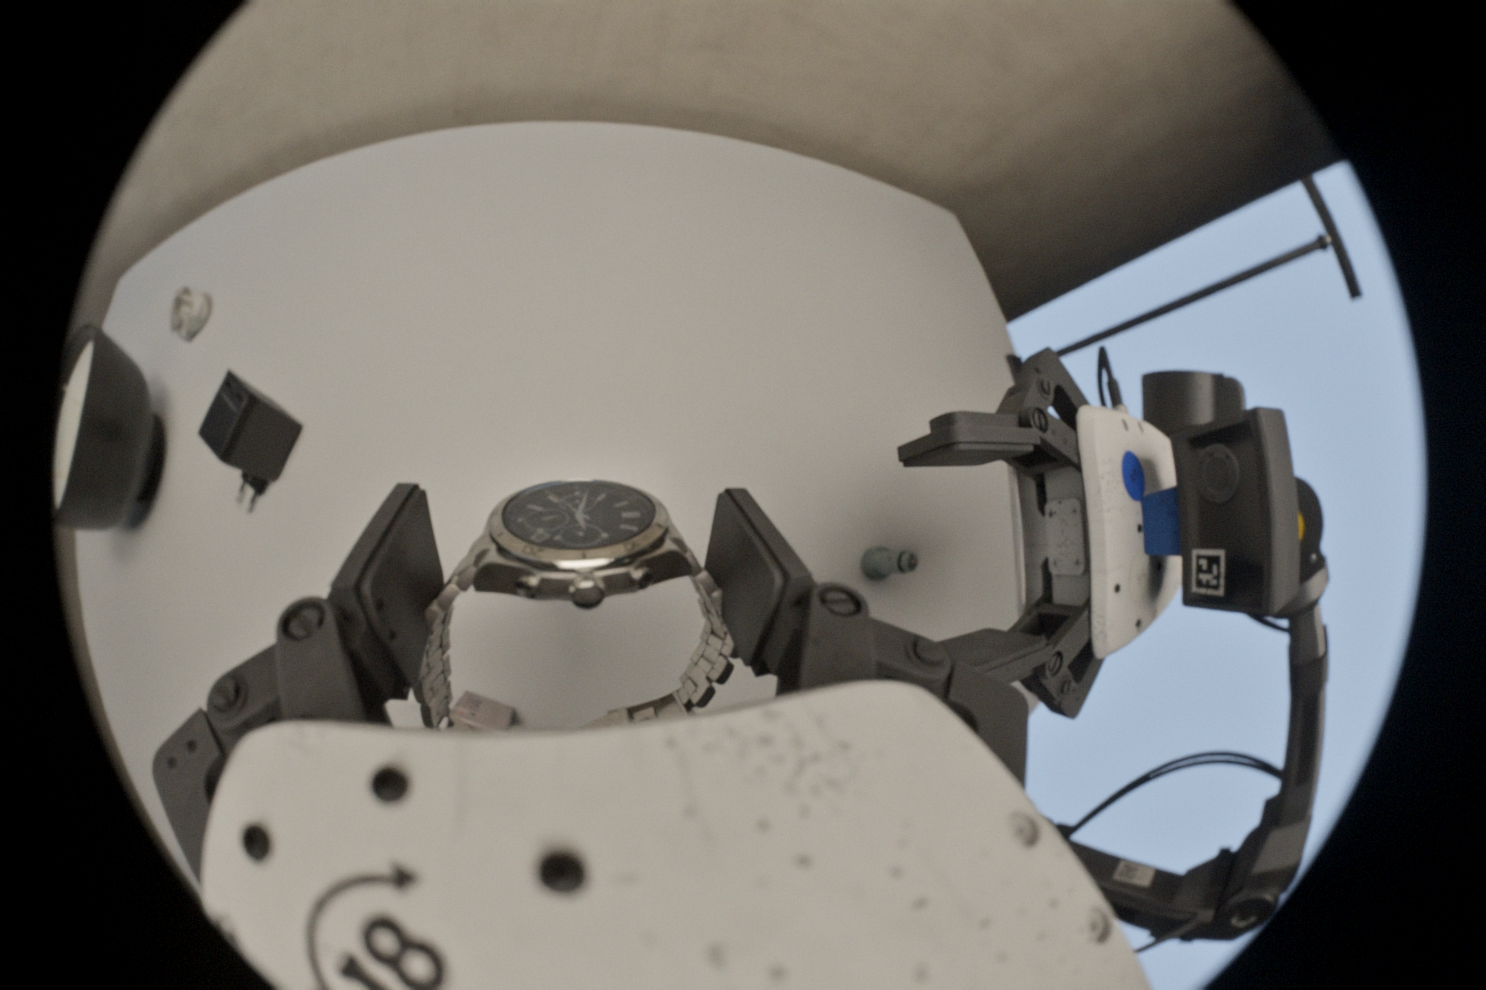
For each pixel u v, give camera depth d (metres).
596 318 0.312
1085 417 0.113
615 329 0.317
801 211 0.443
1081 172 0.530
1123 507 0.106
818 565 0.356
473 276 0.271
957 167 0.572
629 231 0.339
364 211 0.225
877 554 0.363
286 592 0.169
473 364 0.264
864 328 0.441
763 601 0.081
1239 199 0.369
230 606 0.135
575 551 0.074
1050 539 0.131
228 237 0.135
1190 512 0.084
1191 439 0.083
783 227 0.423
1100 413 0.113
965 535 0.453
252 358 0.168
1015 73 0.317
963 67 0.330
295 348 0.192
